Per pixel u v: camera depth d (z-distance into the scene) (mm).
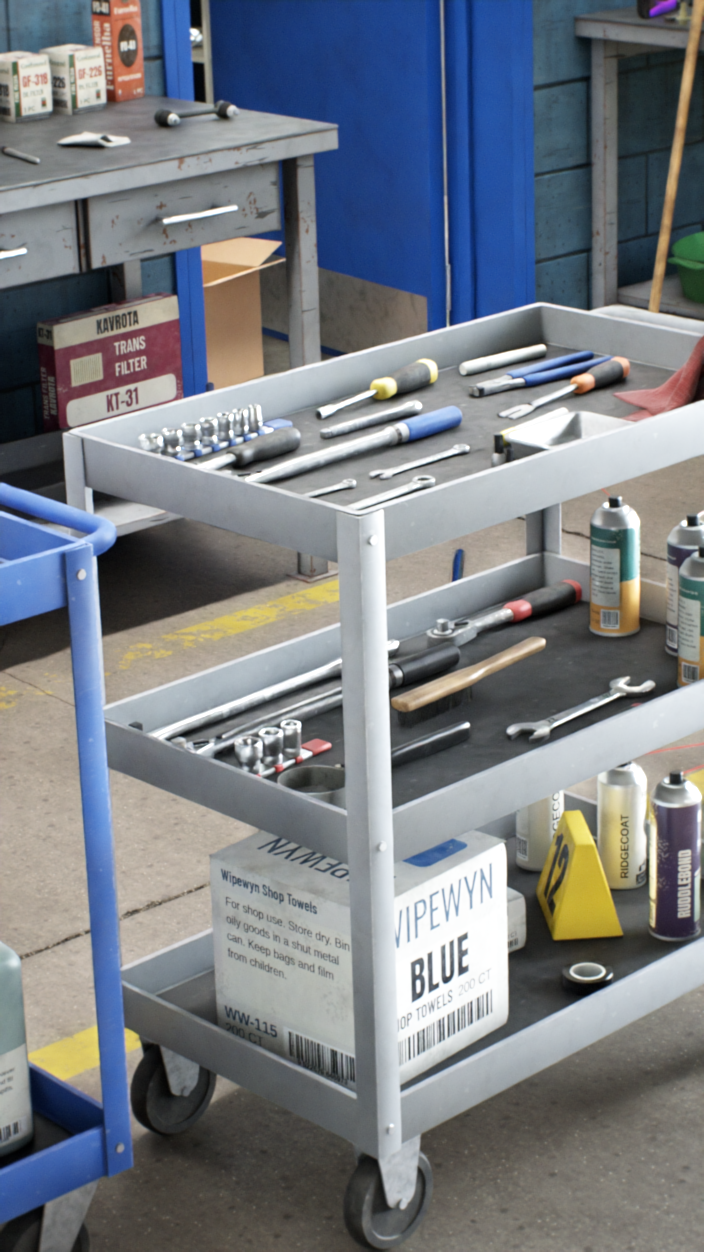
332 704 3424
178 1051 3372
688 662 3452
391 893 3047
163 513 5207
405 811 3038
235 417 3317
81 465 3203
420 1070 3287
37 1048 3738
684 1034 3716
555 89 6508
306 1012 3264
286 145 5160
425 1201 3269
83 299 5739
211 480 3044
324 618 5290
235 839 4352
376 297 6883
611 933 3602
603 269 6675
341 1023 3227
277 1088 3245
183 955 3526
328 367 3470
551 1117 3524
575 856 3579
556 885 3634
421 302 6737
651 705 3299
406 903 3200
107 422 3243
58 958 3986
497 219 6538
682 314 6583
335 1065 3255
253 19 7048
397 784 3221
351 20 6714
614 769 3702
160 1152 3475
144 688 4976
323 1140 3489
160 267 5854
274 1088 3249
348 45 6746
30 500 3077
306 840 3086
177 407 3312
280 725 3372
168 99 5565
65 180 4846
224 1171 3428
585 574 3786
